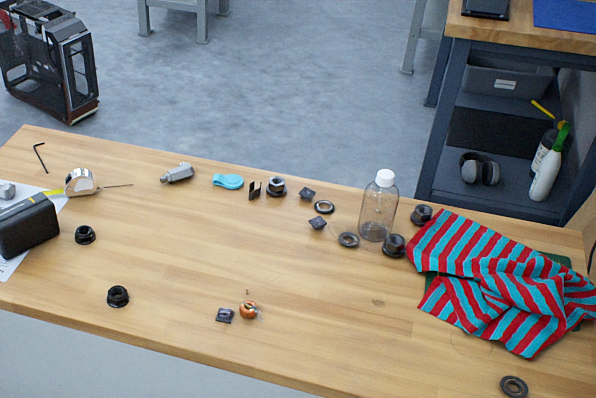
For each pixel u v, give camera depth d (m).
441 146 2.185
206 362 1.024
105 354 1.106
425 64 3.581
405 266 1.151
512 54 1.932
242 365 0.999
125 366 1.109
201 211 1.265
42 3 2.988
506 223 1.235
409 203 1.280
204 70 3.543
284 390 1.008
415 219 1.228
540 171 2.226
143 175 1.352
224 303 1.088
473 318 1.054
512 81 2.750
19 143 1.441
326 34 3.862
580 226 2.020
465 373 0.982
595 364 0.993
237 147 3.000
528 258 1.156
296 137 3.058
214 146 3.007
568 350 1.013
